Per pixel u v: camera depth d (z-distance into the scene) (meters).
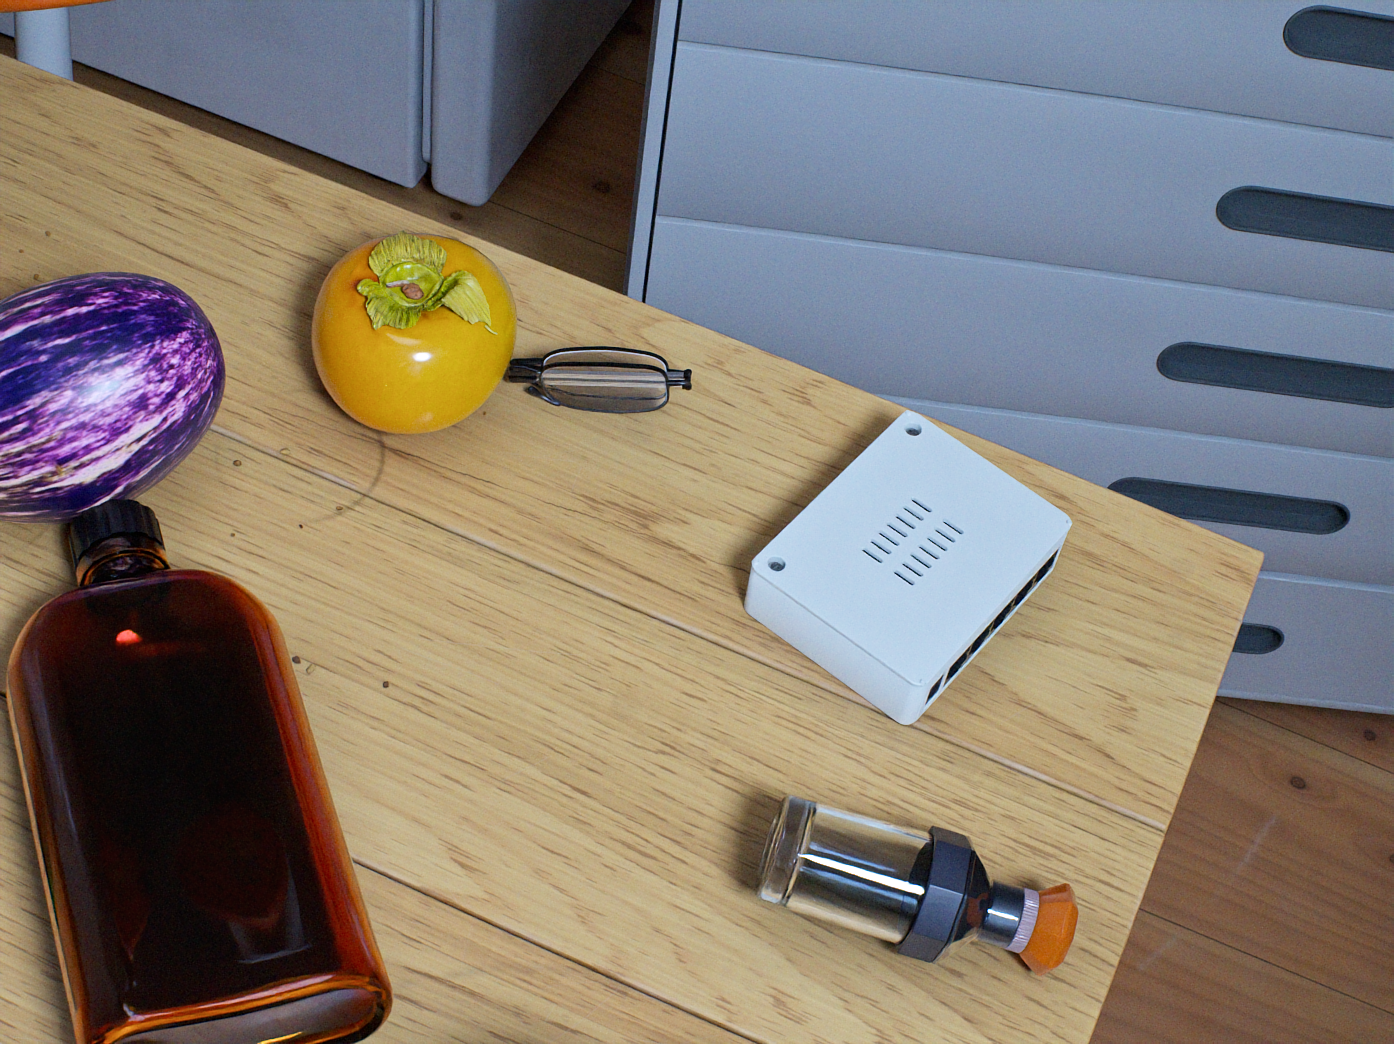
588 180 1.967
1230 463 1.483
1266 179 1.276
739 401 0.884
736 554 0.842
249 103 1.890
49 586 0.804
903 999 0.745
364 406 0.825
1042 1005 0.749
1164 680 0.829
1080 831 0.789
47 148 0.927
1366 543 1.541
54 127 0.934
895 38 1.214
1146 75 1.221
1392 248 1.312
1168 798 0.800
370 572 0.821
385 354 0.813
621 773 0.784
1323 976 1.592
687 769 0.788
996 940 0.739
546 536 0.838
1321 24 1.198
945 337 1.405
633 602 0.826
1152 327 1.383
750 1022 0.735
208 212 0.914
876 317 1.394
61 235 0.900
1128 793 0.800
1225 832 1.654
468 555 0.830
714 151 1.291
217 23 1.831
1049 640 0.834
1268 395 1.426
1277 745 1.702
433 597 0.818
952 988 0.749
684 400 0.882
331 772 0.773
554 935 0.746
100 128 0.936
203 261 0.899
